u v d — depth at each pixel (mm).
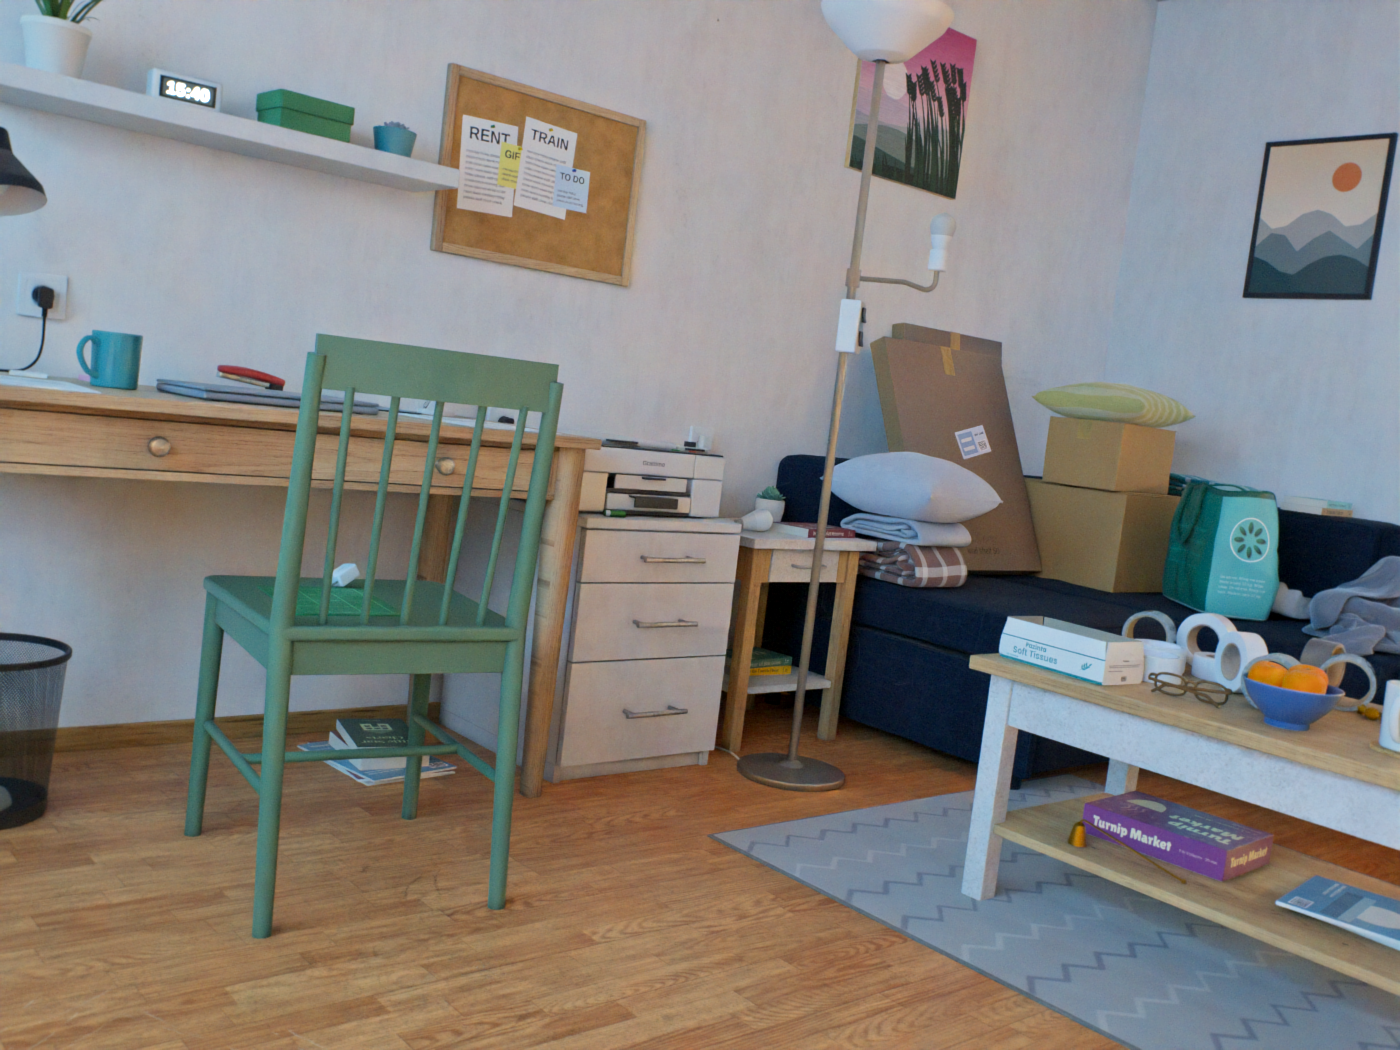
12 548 2504
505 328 3140
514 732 2083
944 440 3849
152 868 2089
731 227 3553
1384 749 1929
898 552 3437
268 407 2233
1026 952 2160
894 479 3363
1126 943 2253
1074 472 3907
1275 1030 1973
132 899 1965
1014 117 4268
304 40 2725
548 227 3160
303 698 2940
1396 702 1894
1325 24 4243
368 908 2035
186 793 2456
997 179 4258
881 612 3433
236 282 2707
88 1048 1543
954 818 2866
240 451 2181
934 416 3846
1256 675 2049
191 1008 1664
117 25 2489
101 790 2418
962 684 3227
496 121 3027
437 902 2090
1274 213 4336
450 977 1835
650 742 2924
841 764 3224
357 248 2867
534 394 1988
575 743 2786
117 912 1915
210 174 2641
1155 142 4691
